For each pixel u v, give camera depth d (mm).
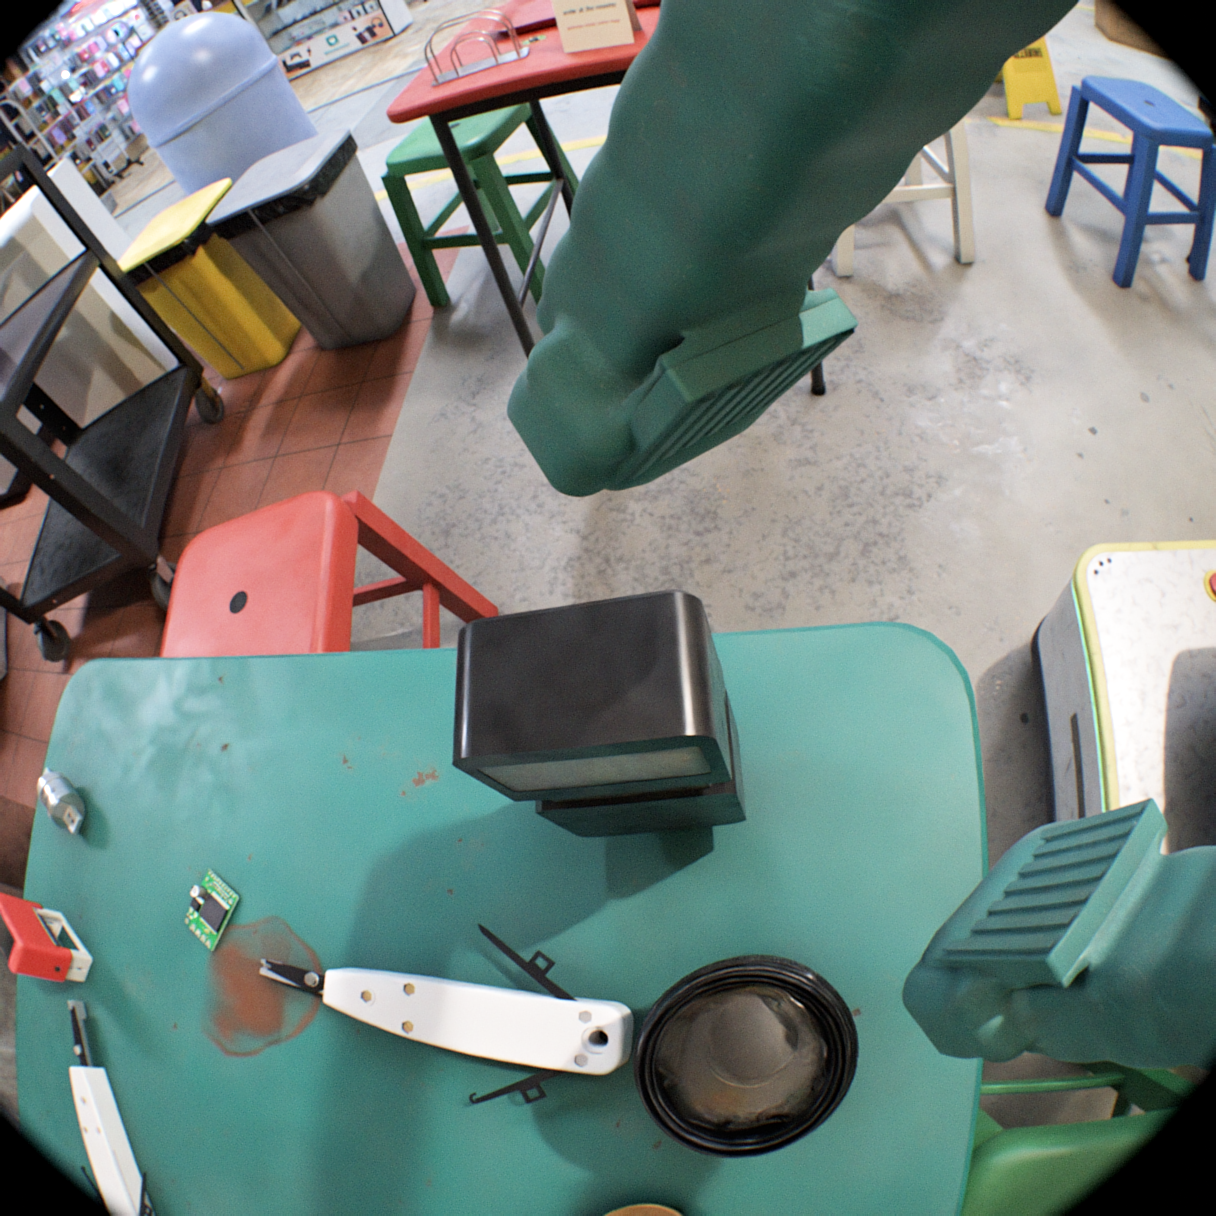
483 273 1750
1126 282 1176
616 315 99
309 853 318
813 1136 201
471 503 1362
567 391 108
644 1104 154
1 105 3491
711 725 159
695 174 68
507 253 1770
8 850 1180
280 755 350
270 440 1665
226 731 367
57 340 1604
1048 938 79
